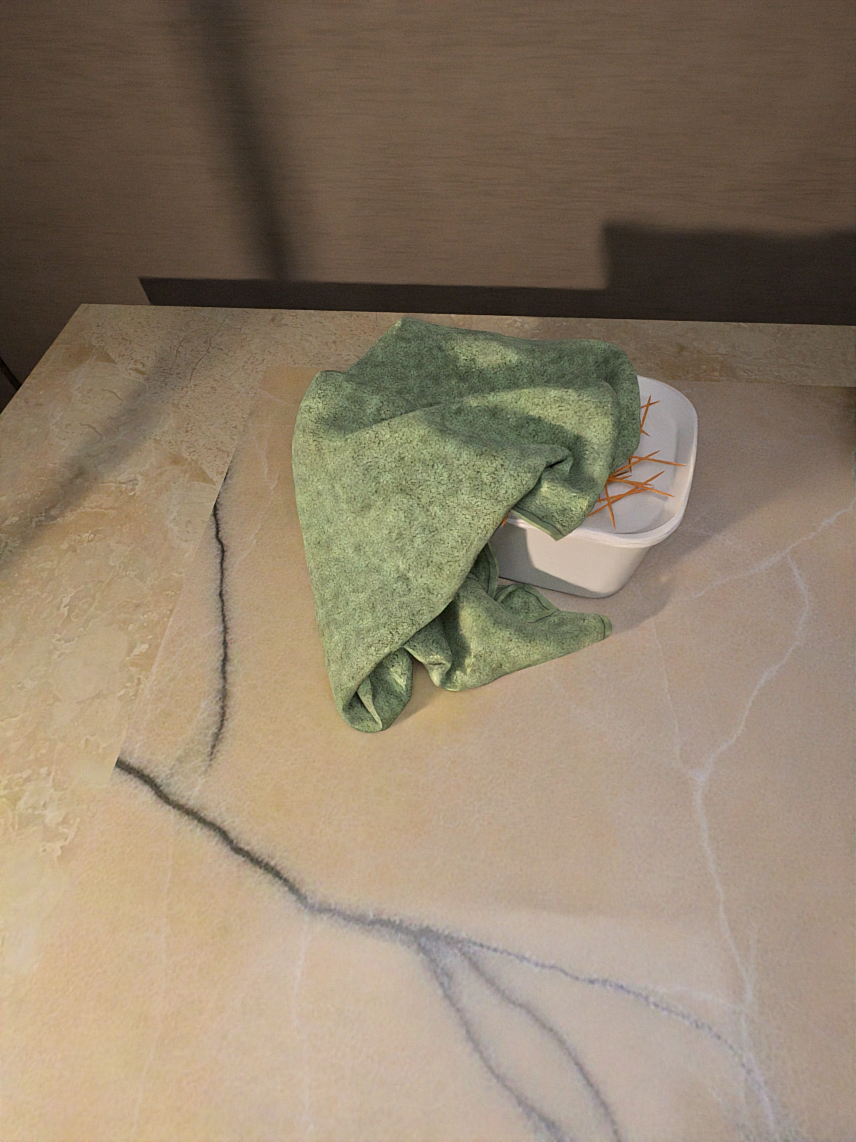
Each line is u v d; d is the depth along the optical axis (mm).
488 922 367
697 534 534
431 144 707
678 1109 316
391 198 763
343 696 414
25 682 468
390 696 436
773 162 694
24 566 532
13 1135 316
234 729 440
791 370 666
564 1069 327
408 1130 314
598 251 798
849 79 624
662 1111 316
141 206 798
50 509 570
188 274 877
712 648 470
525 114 674
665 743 428
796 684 451
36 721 449
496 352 487
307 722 442
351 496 425
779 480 569
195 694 456
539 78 645
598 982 348
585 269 820
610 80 642
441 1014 341
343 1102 321
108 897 379
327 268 851
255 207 787
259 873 385
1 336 1002
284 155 731
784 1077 323
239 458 601
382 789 413
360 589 444
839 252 773
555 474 406
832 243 764
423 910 371
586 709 443
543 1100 319
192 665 470
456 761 423
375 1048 333
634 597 498
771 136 672
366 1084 325
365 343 710
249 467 593
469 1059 330
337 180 750
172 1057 333
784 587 501
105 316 753
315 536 455
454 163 723
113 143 735
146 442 620
